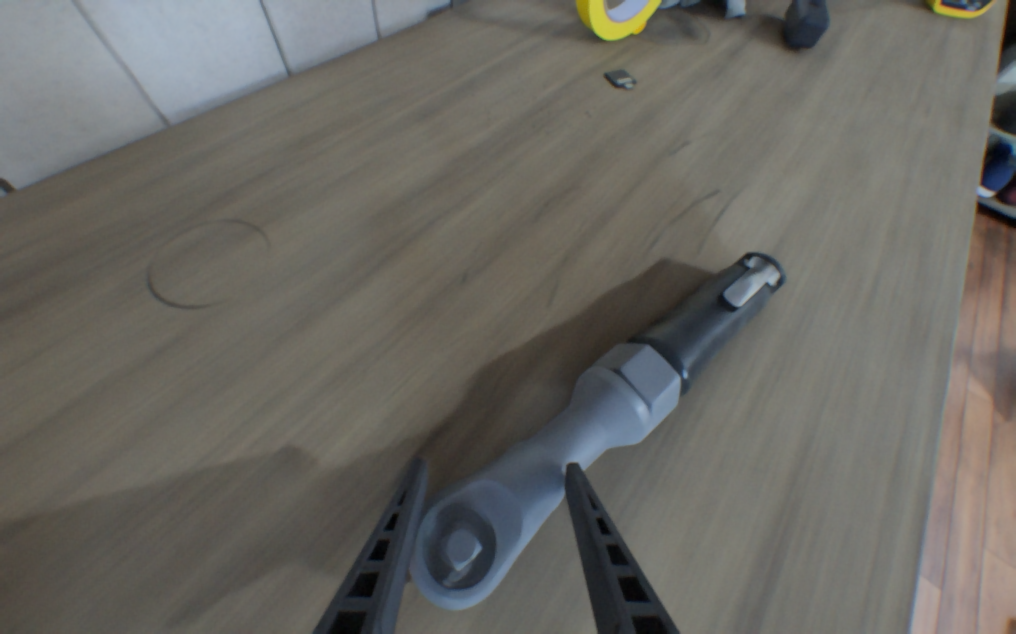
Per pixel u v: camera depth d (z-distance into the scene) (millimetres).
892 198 313
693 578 165
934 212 308
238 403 186
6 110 234
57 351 192
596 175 296
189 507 163
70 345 194
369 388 196
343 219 252
